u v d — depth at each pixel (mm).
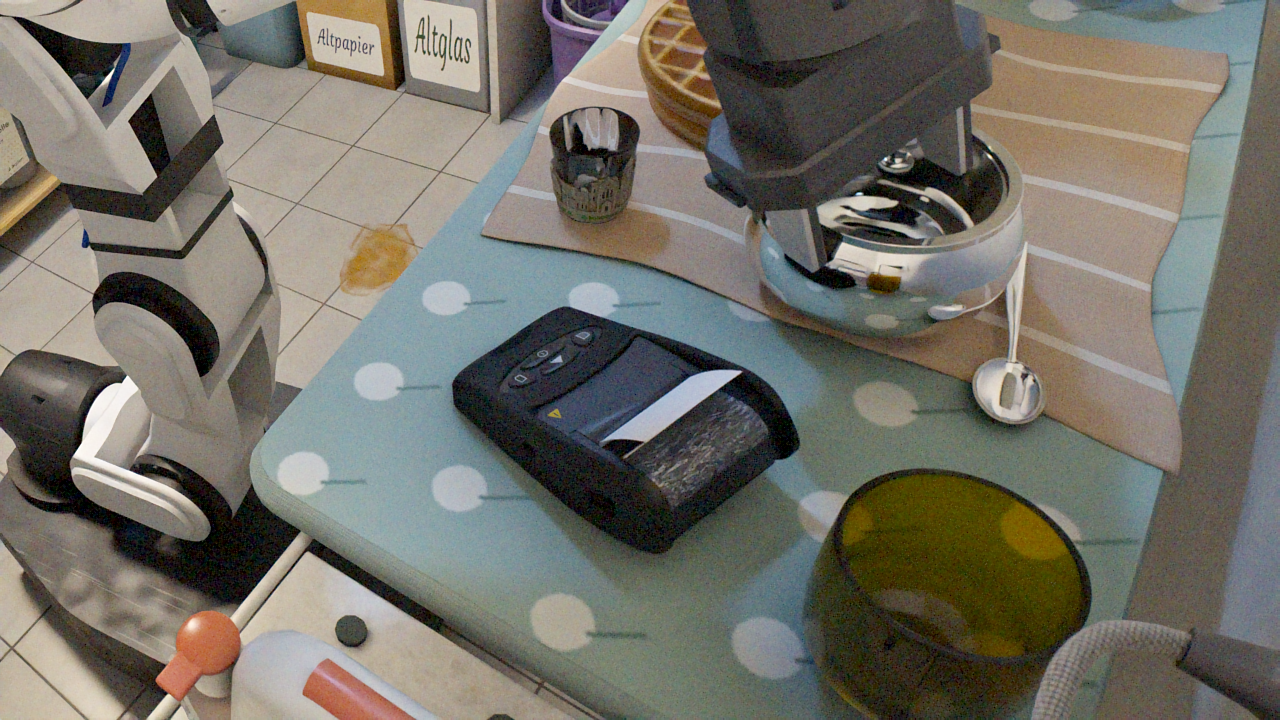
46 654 1435
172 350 948
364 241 1851
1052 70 555
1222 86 502
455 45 1955
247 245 989
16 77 804
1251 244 585
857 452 437
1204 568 435
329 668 324
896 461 427
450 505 488
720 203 569
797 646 387
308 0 2177
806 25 351
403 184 1931
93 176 858
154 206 858
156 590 1273
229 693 407
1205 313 424
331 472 524
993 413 421
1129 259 453
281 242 1921
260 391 1157
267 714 340
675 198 583
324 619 487
